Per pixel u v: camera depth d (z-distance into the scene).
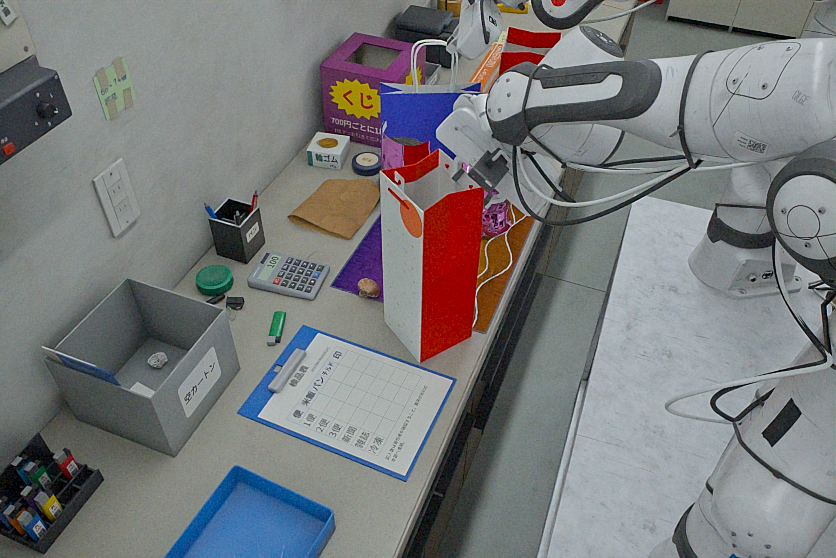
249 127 1.538
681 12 4.143
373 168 1.704
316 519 1.073
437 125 1.524
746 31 4.126
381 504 1.097
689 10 4.120
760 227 1.331
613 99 0.713
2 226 0.997
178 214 1.380
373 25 2.009
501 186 1.076
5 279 1.028
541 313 2.471
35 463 1.051
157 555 1.031
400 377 1.271
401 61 1.723
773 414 0.692
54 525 1.033
